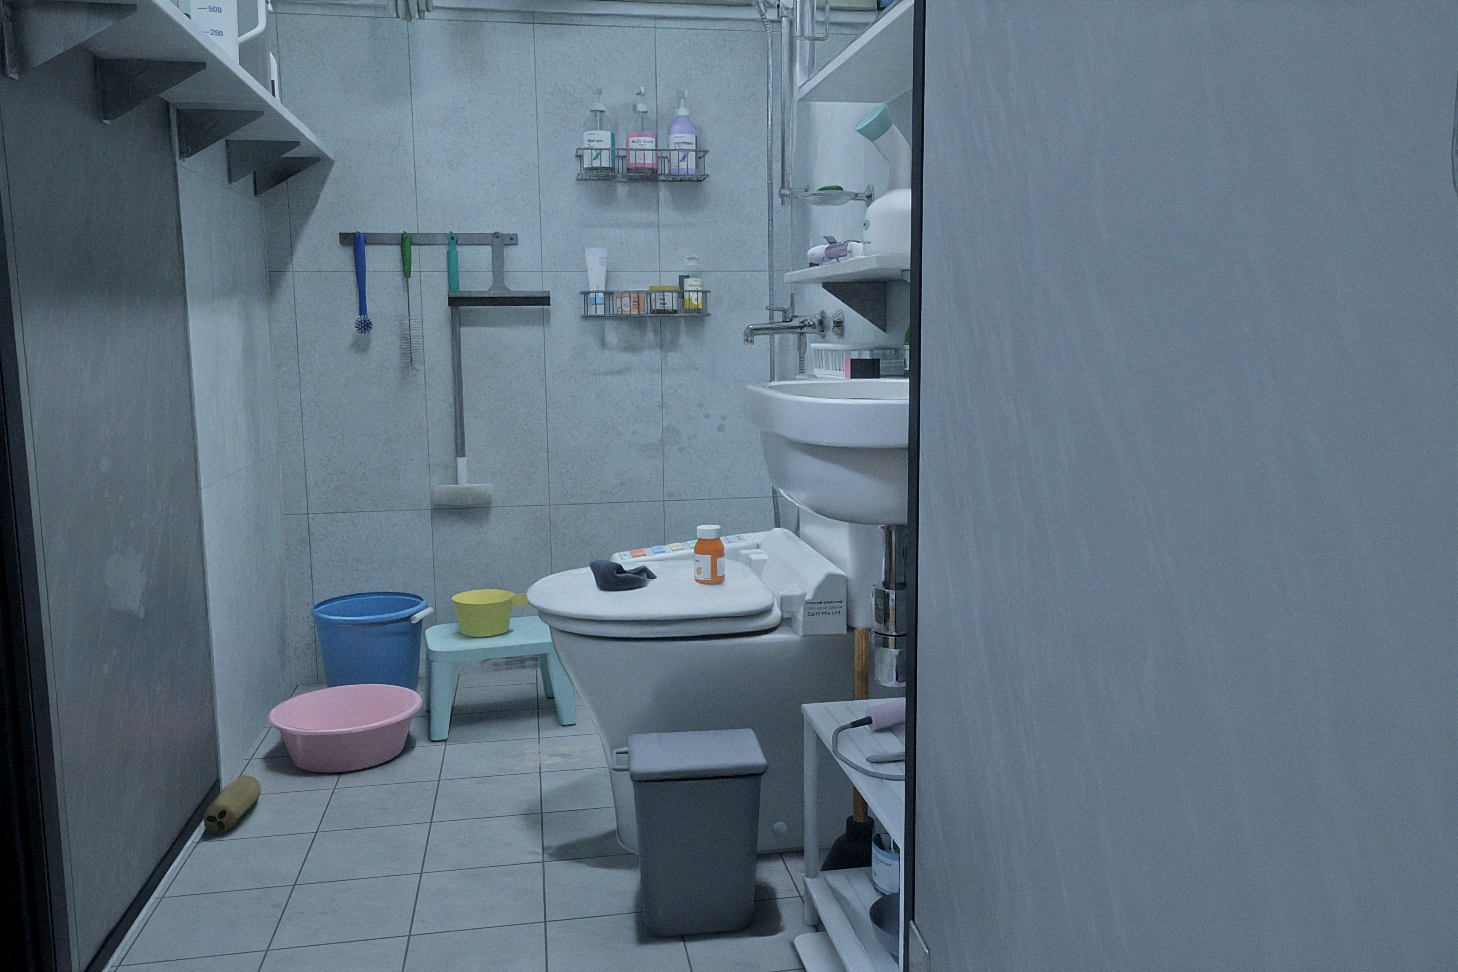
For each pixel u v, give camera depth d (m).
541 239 2.898
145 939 1.719
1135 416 0.620
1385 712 0.427
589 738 2.526
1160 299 0.589
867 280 2.154
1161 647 0.597
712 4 2.876
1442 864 0.400
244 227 2.598
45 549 1.492
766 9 2.898
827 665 1.877
